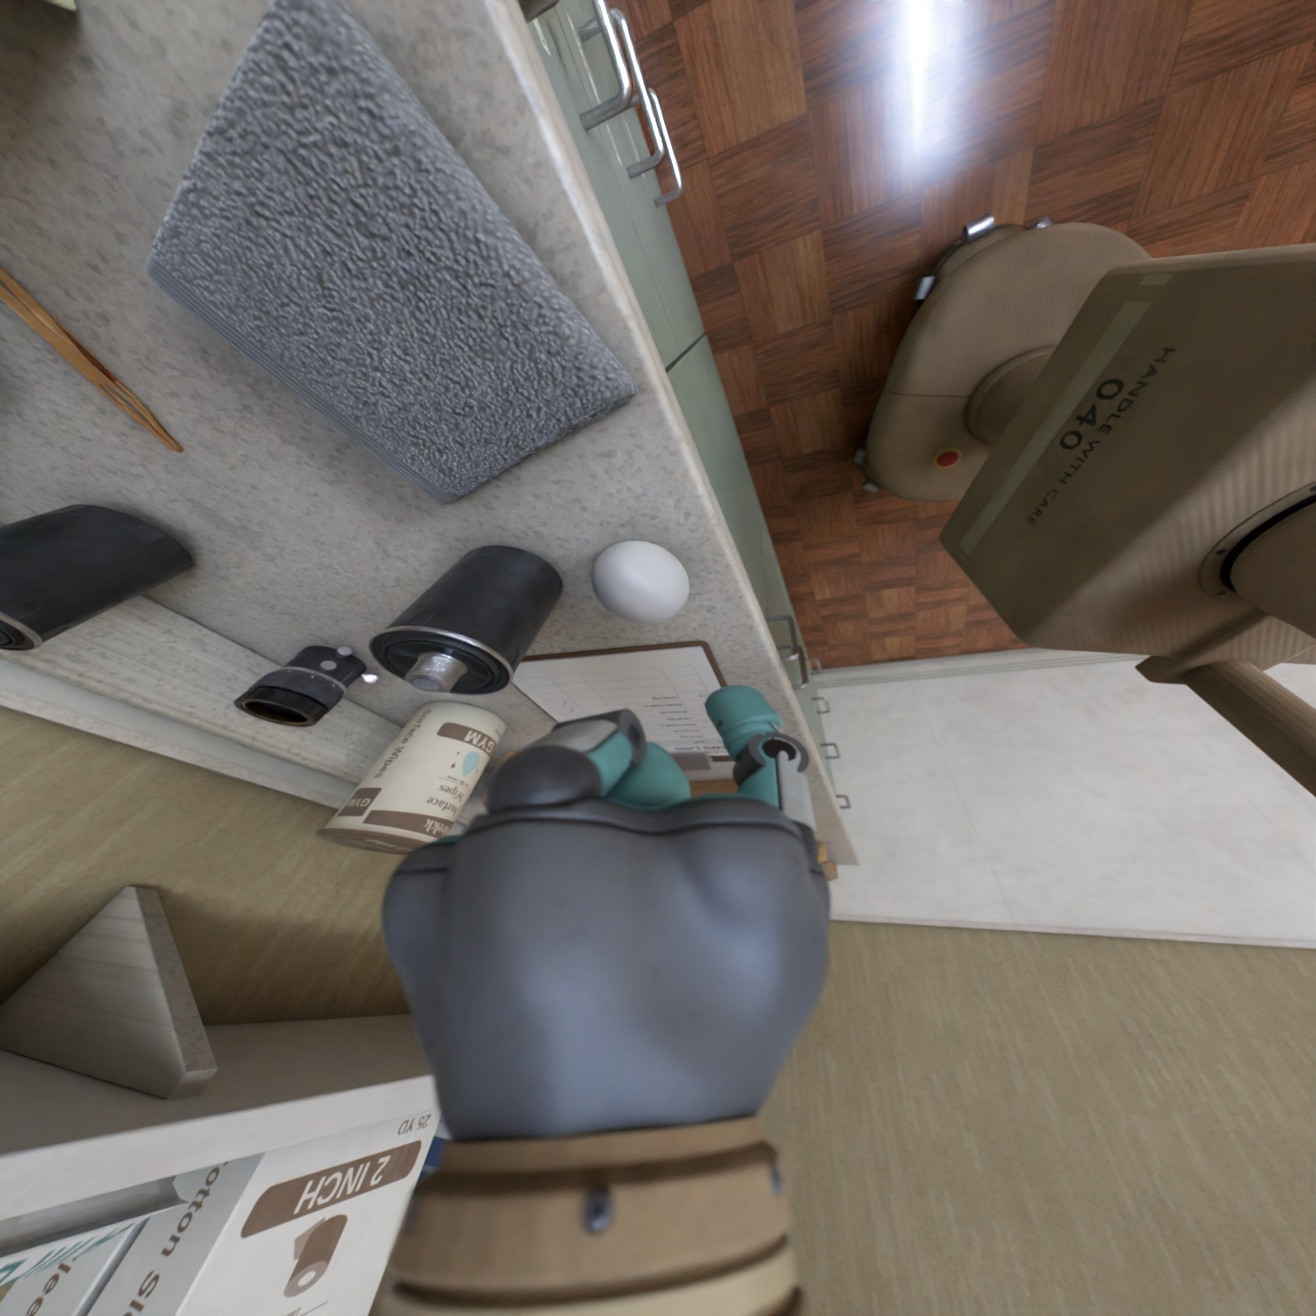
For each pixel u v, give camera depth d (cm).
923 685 160.3
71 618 27.9
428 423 22.5
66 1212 19.9
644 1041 6.8
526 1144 6.2
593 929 7.3
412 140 14.6
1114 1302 64.0
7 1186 16.8
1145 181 66.8
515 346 19.3
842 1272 72.1
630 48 36.3
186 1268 22.6
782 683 43.7
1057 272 59.0
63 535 27.8
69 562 27.5
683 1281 5.3
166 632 40.6
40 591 26.2
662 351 37.9
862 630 157.8
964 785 127.8
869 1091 86.8
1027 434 45.6
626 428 23.8
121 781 38.9
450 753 47.8
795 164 68.2
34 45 14.8
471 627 23.8
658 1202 5.7
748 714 17.3
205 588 38.4
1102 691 138.7
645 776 12.7
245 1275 23.6
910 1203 75.4
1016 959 95.9
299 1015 46.4
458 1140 6.8
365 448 23.9
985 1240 70.7
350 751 53.1
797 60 60.5
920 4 56.3
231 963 42.6
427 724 49.7
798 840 9.6
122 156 16.8
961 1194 74.7
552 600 31.0
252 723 45.0
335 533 31.9
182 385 23.8
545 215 17.2
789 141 66.4
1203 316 29.5
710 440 52.9
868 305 81.8
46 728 35.9
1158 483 31.4
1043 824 114.2
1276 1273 62.4
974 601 141.7
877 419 79.9
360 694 53.1
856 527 122.1
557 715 52.4
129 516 30.8
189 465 28.0
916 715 151.1
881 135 65.2
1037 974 93.1
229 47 14.5
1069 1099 79.3
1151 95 60.5
